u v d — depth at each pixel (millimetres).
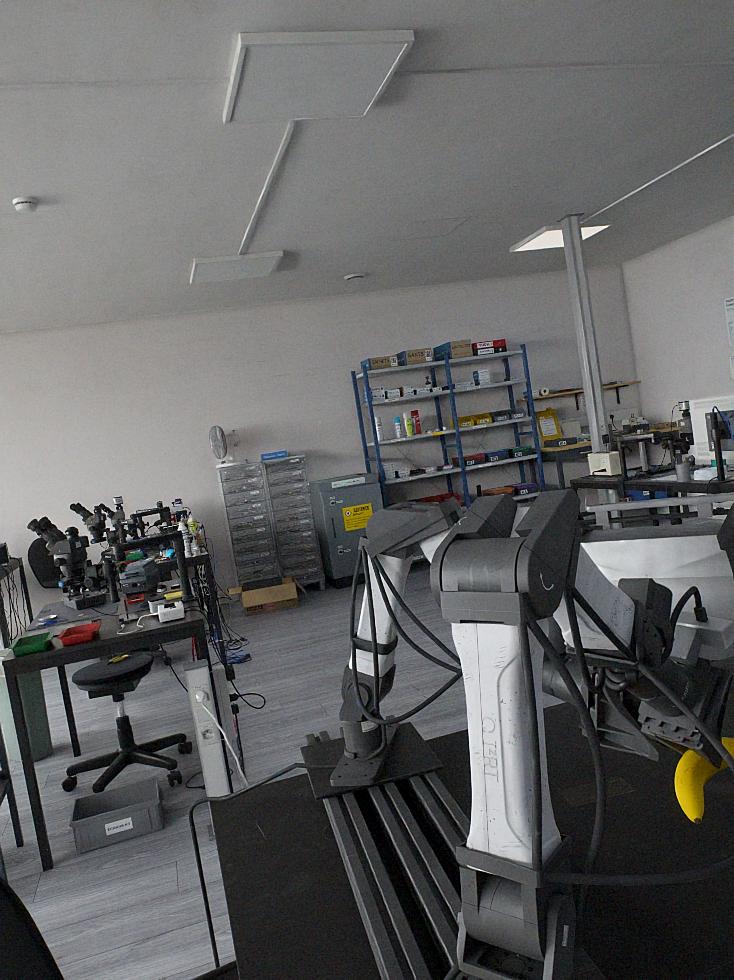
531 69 3015
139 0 2186
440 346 7135
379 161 3791
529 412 7669
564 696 1043
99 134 2998
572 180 4644
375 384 7253
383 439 6918
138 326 6673
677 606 831
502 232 5691
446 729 3258
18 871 2629
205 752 2630
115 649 2644
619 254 7345
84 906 2348
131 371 6668
